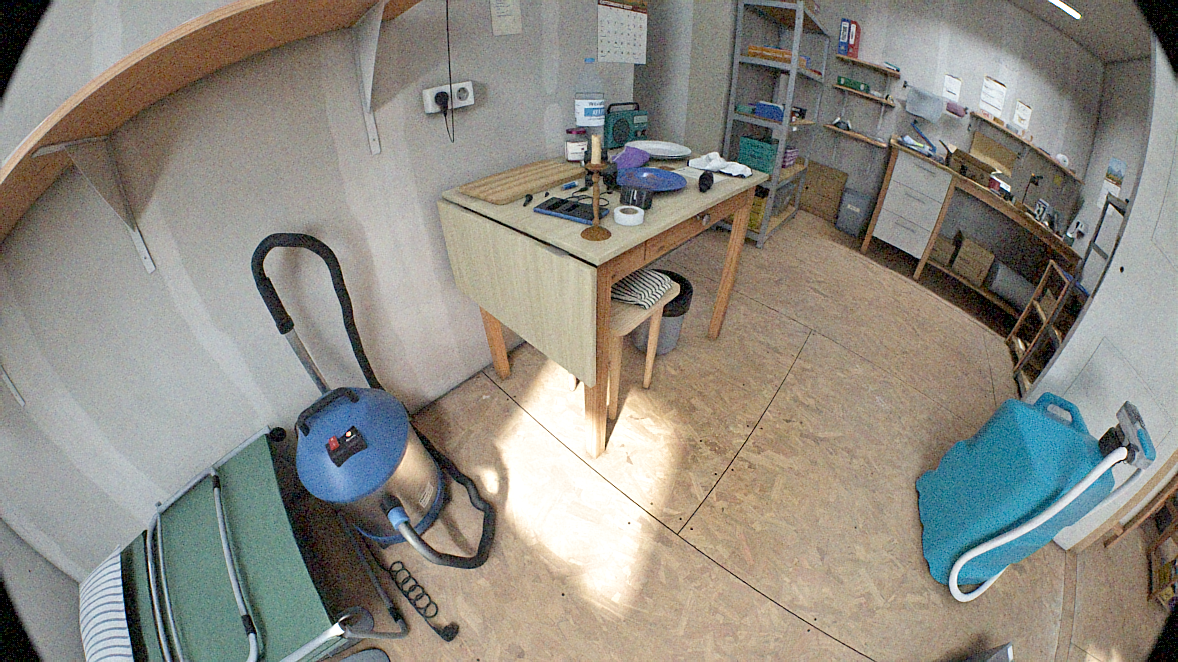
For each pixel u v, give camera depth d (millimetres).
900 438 1117
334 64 542
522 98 973
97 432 294
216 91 359
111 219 257
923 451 1054
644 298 977
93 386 282
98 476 285
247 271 611
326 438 655
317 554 810
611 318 954
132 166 262
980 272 1697
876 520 890
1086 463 262
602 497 1039
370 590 764
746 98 1998
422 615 732
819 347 1526
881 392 1303
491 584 829
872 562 788
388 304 985
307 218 687
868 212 2570
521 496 1037
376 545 872
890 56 1684
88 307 248
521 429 1224
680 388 1361
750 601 774
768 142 1914
